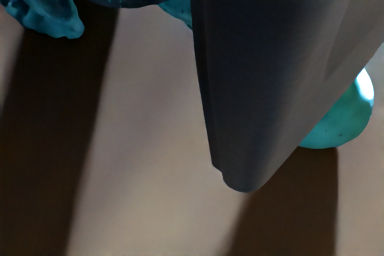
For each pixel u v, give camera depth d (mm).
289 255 83
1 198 83
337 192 84
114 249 83
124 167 84
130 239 83
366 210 84
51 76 85
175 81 86
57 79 85
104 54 86
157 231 83
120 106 85
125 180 84
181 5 75
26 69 86
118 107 85
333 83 54
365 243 83
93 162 84
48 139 84
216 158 58
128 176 84
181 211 83
